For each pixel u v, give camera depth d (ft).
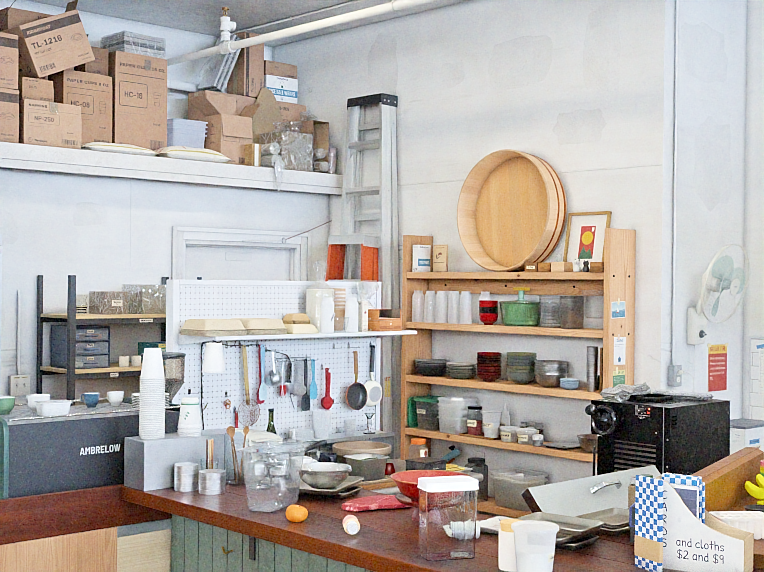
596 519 11.646
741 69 21.272
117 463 14.006
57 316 20.466
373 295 19.406
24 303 20.885
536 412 21.482
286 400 18.122
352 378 19.091
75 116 21.085
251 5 23.388
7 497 13.010
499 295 22.176
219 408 17.231
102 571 13.440
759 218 21.179
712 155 20.589
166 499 12.846
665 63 19.512
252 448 16.256
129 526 13.691
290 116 25.991
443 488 10.042
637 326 19.846
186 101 25.853
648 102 19.710
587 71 20.661
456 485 10.081
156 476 13.367
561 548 10.587
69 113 20.999
